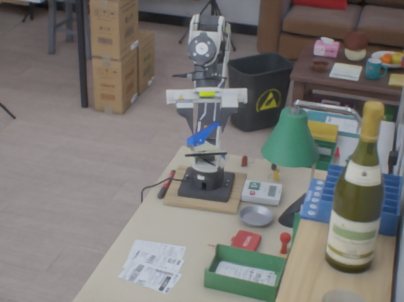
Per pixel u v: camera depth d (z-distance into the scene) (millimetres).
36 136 3800
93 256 2861
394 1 4661
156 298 1521
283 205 1871
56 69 4679
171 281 1572
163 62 4849
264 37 4572
